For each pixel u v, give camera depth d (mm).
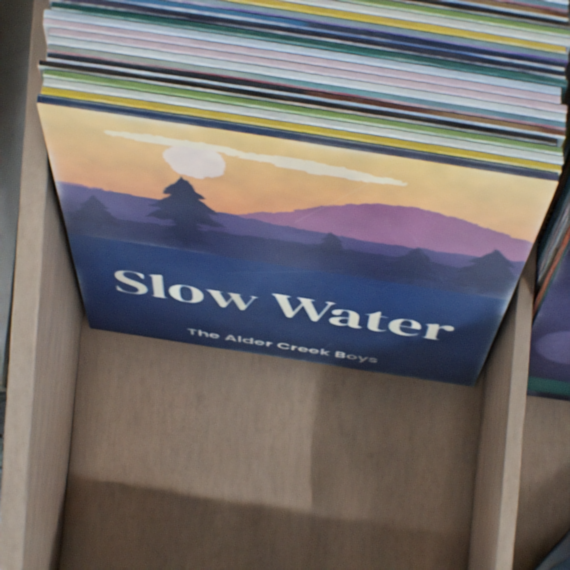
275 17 817
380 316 1010
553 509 1099
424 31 817
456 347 1040
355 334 1045
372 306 997
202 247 951
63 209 929
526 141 813
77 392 1105
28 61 1581
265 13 817
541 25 818
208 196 885
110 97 814
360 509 1098
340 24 816
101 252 980
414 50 815
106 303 1059
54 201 939
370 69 815
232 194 878
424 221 875
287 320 1039
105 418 1103
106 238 959
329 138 813
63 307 1014
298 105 814
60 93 814
